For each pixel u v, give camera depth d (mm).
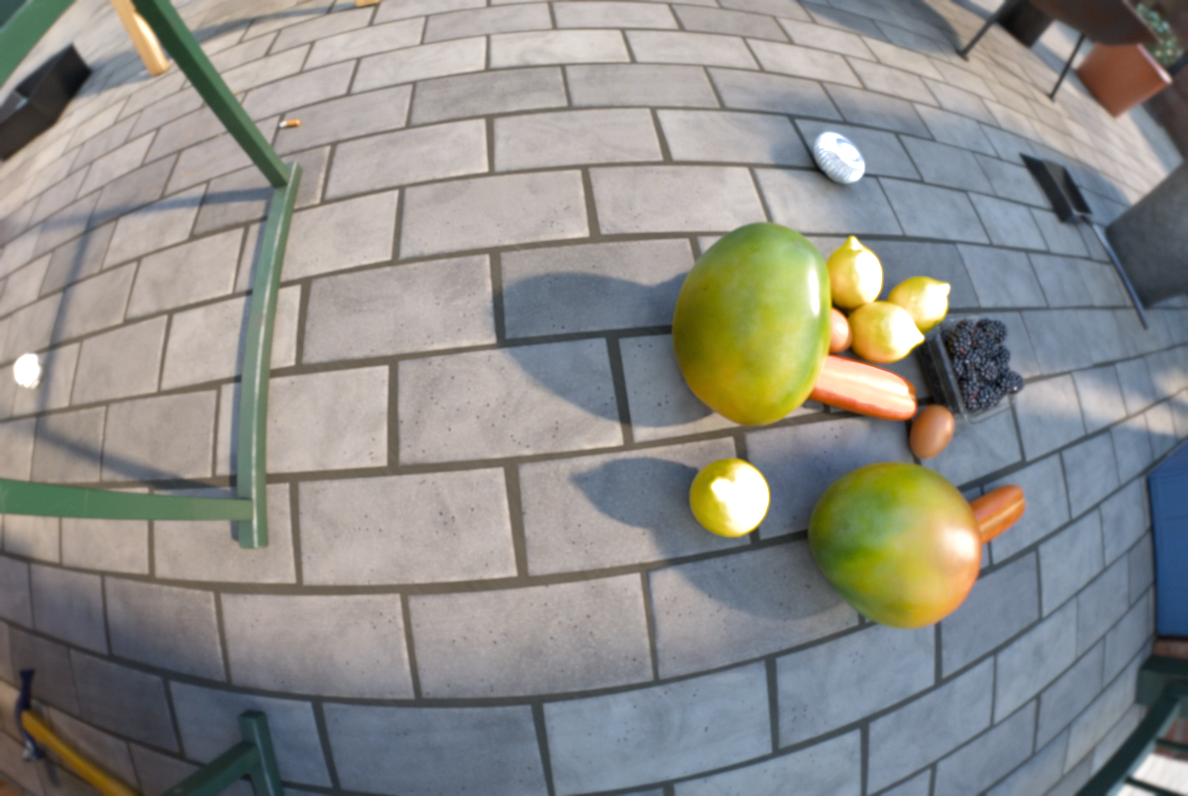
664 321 383
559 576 324
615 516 337
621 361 373
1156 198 334
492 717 290
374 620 307
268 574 312
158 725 255
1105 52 581
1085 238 472
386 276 388
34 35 79
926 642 305
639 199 420
